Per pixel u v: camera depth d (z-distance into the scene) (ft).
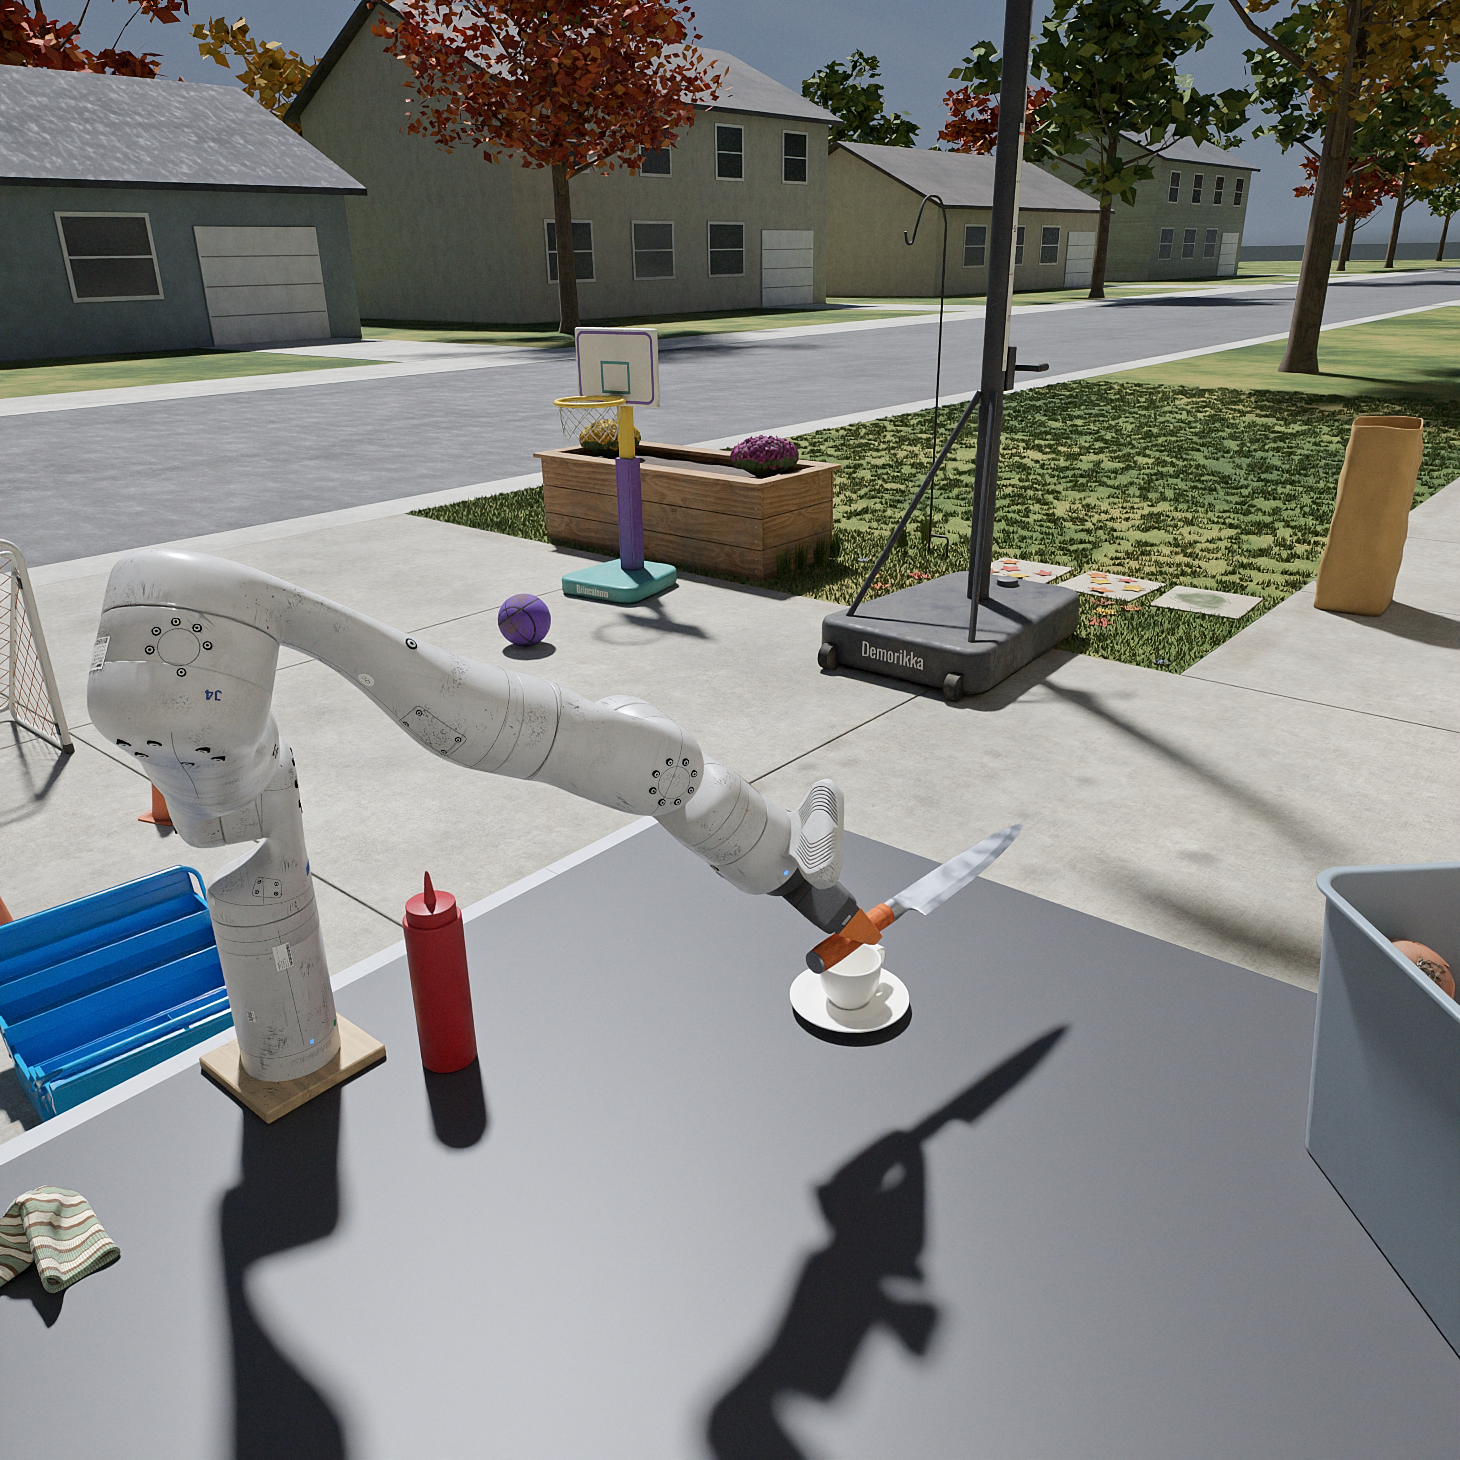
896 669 14.065
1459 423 33.501
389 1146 3.377
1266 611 16.720
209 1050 3.820
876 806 11.020
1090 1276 2.906
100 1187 3.246
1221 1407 2.572
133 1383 2.674
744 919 4.497
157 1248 3.041
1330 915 2.994
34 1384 2.676
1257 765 11.738
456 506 24.917
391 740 12.753
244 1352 2.745
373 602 17.945
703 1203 3.152
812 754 12.193
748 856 2.929
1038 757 12.018
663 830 5.207
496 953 4.307
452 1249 3.021
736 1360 2.702
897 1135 3.382
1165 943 4.291
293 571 19.843
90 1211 3.111
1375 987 2.825
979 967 4.168
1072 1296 2.851
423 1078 3.655
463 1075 3.665
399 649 2.267
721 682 14.301
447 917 3.505
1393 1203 2.869
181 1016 6.747
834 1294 2.869
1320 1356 2.685
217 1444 2.532
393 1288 2.909
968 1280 2.901
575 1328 2.791
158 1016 7.084
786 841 2.985
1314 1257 2.948
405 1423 2.570
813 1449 2.498
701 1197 3.173
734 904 4.603
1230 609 16.743
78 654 15.787
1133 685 13.949
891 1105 3.502
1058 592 15.531
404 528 22.890
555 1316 2.824
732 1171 3.261
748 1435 2.530
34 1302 2.889
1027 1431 2.527
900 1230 3.053
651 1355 2.719
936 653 13.613
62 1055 6.999
